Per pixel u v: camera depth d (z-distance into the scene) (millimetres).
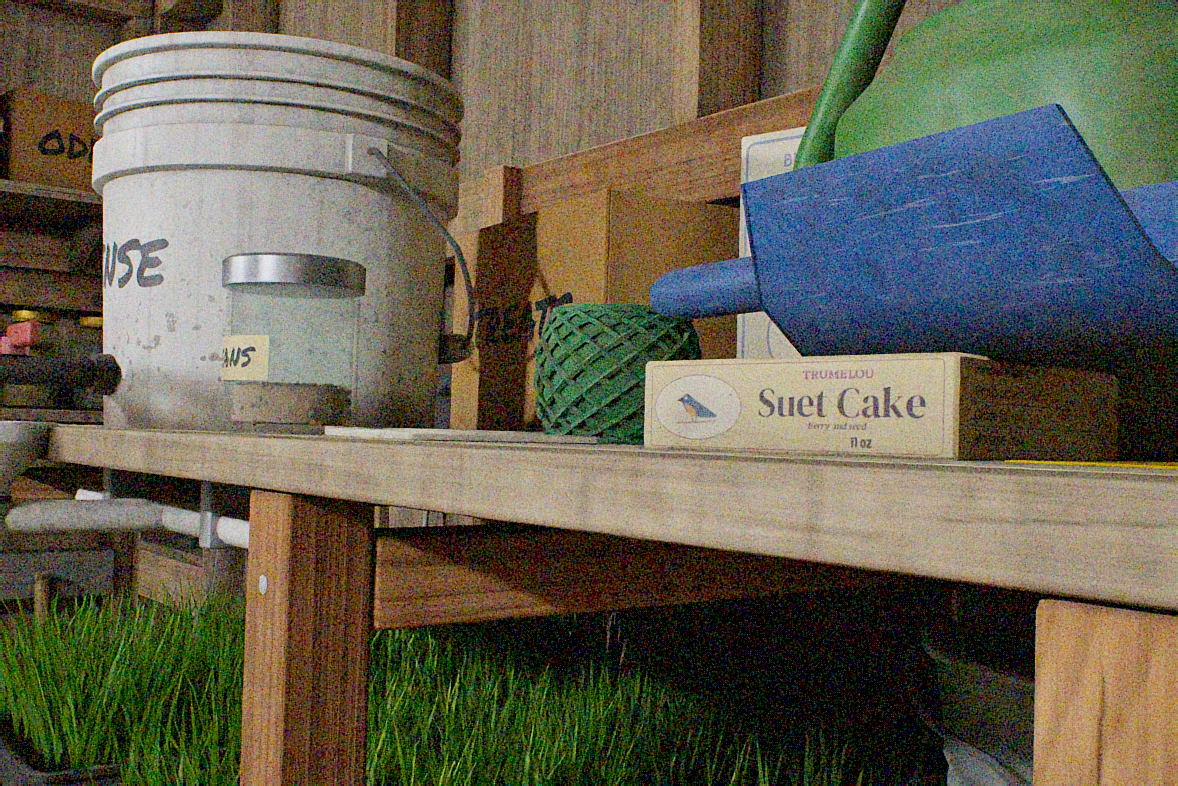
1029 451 352
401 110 740
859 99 527
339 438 484
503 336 917
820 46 1123
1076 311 295
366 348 727
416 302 761
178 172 700
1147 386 421
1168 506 180
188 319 698
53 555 2262
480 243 961
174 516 729
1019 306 307
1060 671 198
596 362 537
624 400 534
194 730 712
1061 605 199
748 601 1168
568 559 524
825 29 1119
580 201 819
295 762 443
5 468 680
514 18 1534
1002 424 339
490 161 1565
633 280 800
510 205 1306
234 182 695
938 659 548
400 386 750
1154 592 181
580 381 541
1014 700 504
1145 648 187
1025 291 301
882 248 333
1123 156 426
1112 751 191
